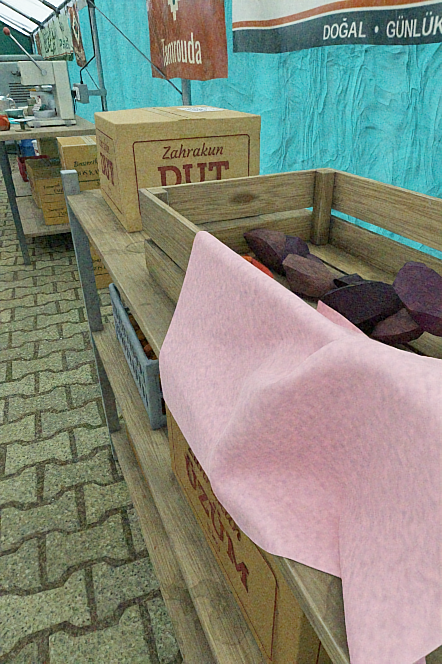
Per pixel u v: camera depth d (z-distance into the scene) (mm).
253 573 522
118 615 1091
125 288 620
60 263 3063
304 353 291
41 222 3209
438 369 227
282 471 318
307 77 1327
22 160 4608
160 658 1009
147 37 2575
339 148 1276
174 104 2395
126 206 803
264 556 482
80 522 1316
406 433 224
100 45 3593
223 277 385
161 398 905
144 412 968
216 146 811
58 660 1007
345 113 1216
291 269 565
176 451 753
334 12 1060
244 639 582
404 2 878
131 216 814
